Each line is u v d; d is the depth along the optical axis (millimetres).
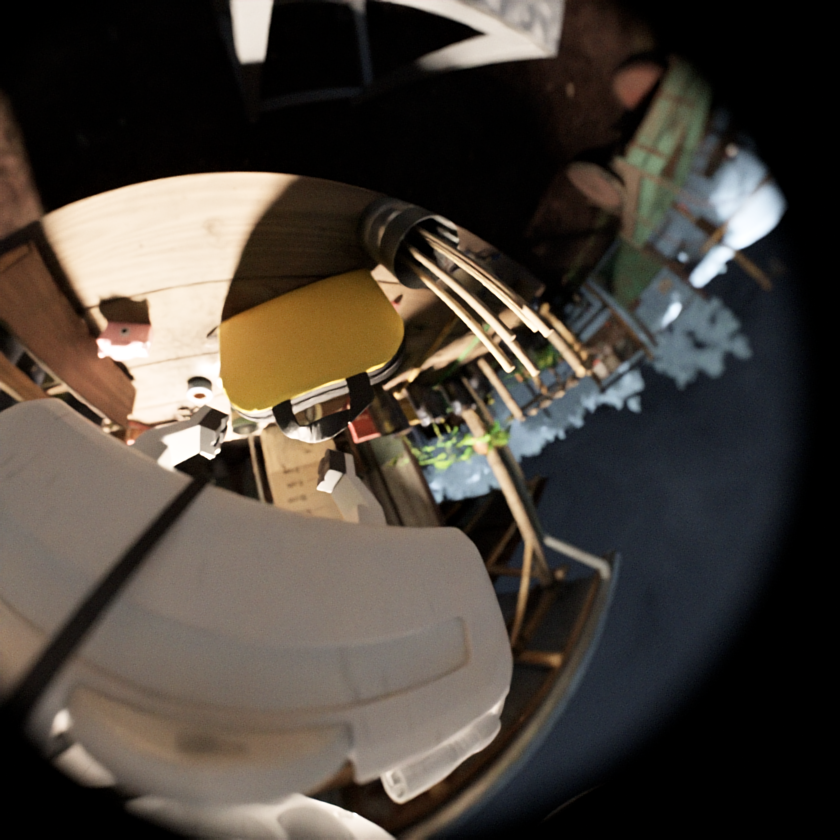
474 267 148
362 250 287
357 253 289
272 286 289
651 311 2752
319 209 214
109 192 82
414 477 2280
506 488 1156
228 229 193
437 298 439
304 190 186
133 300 197
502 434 706
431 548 59
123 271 160
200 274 224
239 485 2968
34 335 75
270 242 231
